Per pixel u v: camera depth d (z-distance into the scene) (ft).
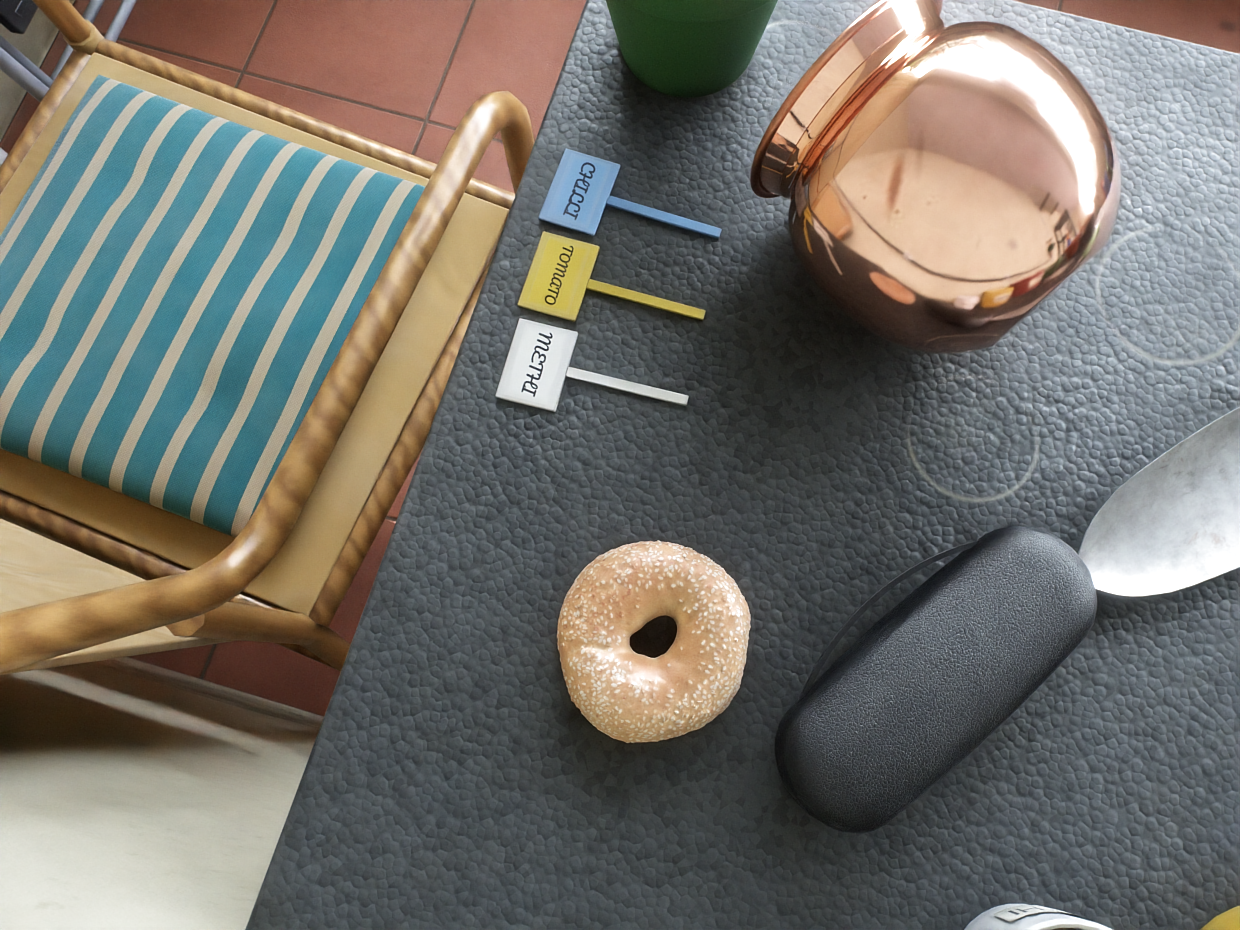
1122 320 1.449
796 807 1.266
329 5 4.682
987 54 1.085
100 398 2.640
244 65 4.590
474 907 1.231
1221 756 1.287
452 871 1.242
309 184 2.820
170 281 2.717
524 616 1.327
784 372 1.424
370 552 3.988
